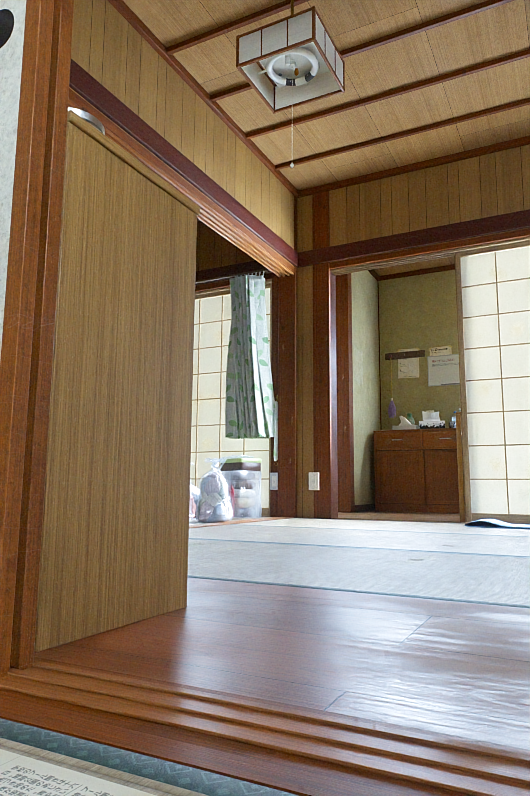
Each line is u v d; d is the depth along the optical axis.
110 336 0.909
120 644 0.793
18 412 0.691
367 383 5.757
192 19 2.855
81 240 0.867
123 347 0.934
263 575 1.423
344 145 3.887
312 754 0.462
